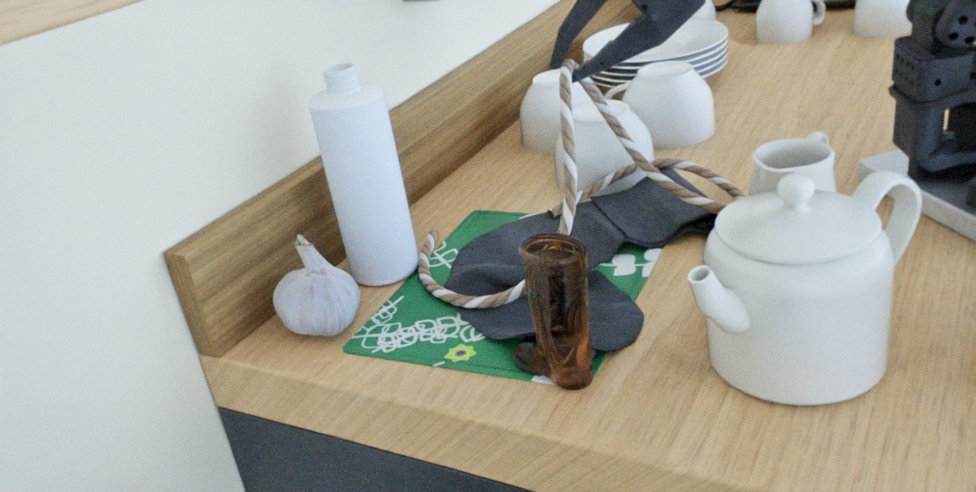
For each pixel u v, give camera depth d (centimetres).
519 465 51.5
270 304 64.7
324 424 58.8
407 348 58.7
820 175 58.8
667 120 80.9
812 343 46.4
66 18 29.1
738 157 78.1
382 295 65.6
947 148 62.7
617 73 92.9
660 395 51.1
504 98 91.2
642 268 63.5
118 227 55.6
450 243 71.2
